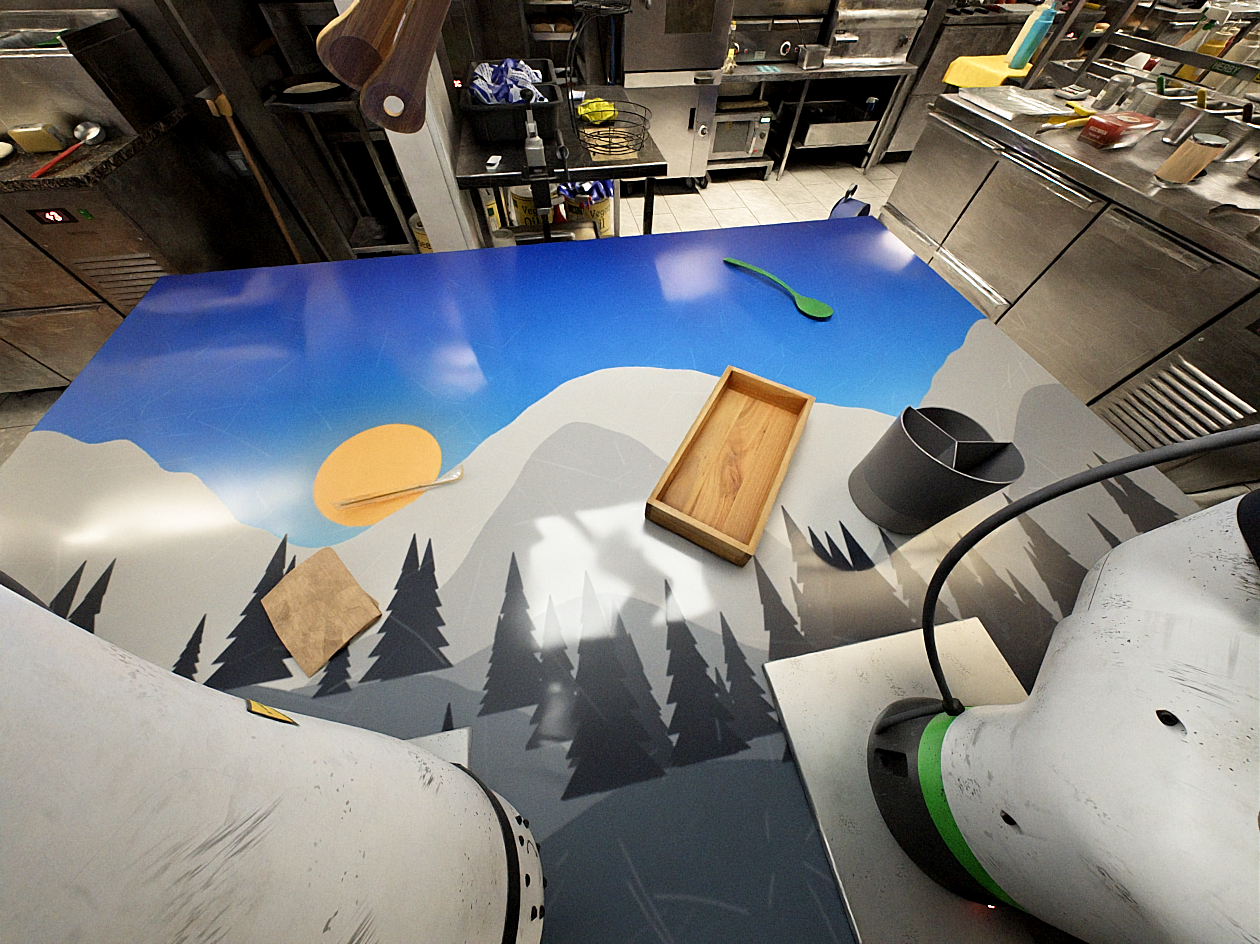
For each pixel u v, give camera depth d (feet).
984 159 5.027
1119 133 4.212
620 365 2.424
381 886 0.381
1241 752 0.676
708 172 10.987
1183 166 3.636
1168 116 4.529
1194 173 3.644
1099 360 4.218
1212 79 5.700
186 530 1.789
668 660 1.509
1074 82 5.519
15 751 0.197
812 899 1.157
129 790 0.237
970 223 5.304
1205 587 0.861
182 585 1.651
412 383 2.322
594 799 1.278
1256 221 3.424
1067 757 0.785
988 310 5.239
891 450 1.609
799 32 8.785
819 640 1.553
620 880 1.175
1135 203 3.785
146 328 2.580
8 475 1.943
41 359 5.281
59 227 4.193
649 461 2.025
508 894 0.589
